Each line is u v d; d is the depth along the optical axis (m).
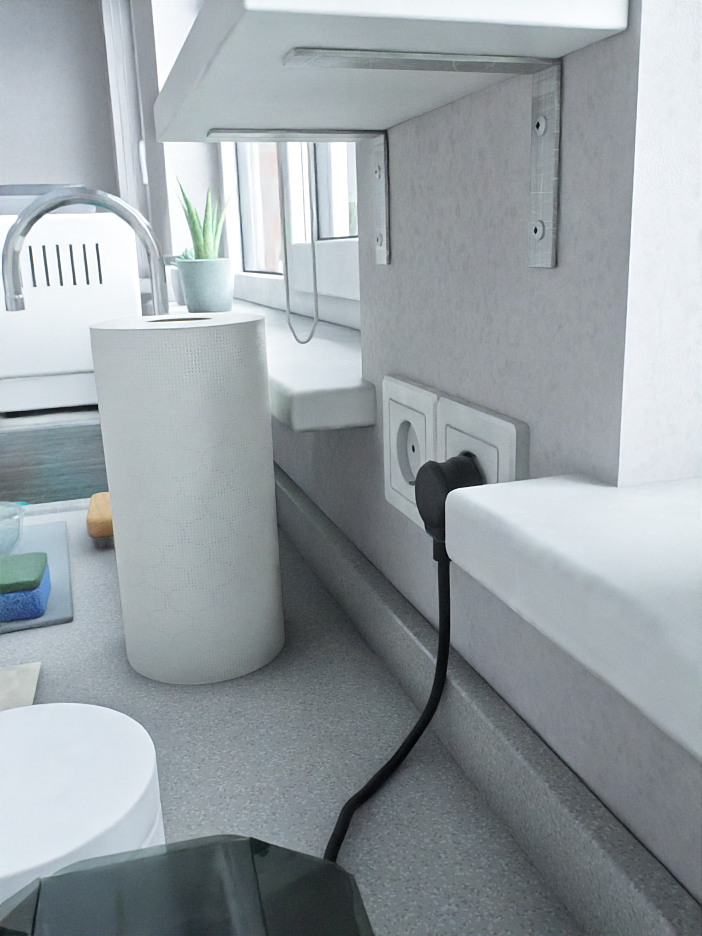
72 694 0.520
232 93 0.354
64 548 0.766
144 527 0.504
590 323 0.311
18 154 3.342
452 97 0.383
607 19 0.266
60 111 3.351
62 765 0.300
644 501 0.288
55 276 1.399
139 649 0.536
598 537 0.255
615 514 0.276
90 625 0.617
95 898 0.266
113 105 3.182
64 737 0.317
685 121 0.278
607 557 0.239
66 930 0.260
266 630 0.545
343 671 0.537
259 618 0.537
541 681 0.378
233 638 0.526
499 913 0.338
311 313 1.091
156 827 0.297
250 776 0.433
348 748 0.454
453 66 0.304
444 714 0.449
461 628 0.461
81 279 1.413
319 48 0.280
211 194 1.662
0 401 1.422
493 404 0.394
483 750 0.404
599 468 0.315
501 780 0.387
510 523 0.272
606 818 0.326
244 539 0.517
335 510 0.690
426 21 0.251
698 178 0.285
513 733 0.385
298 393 0.542
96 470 1.382
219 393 0.487
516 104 0.343
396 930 0.331
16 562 0.646
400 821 0.395
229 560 0.513
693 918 0.276
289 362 0.678
